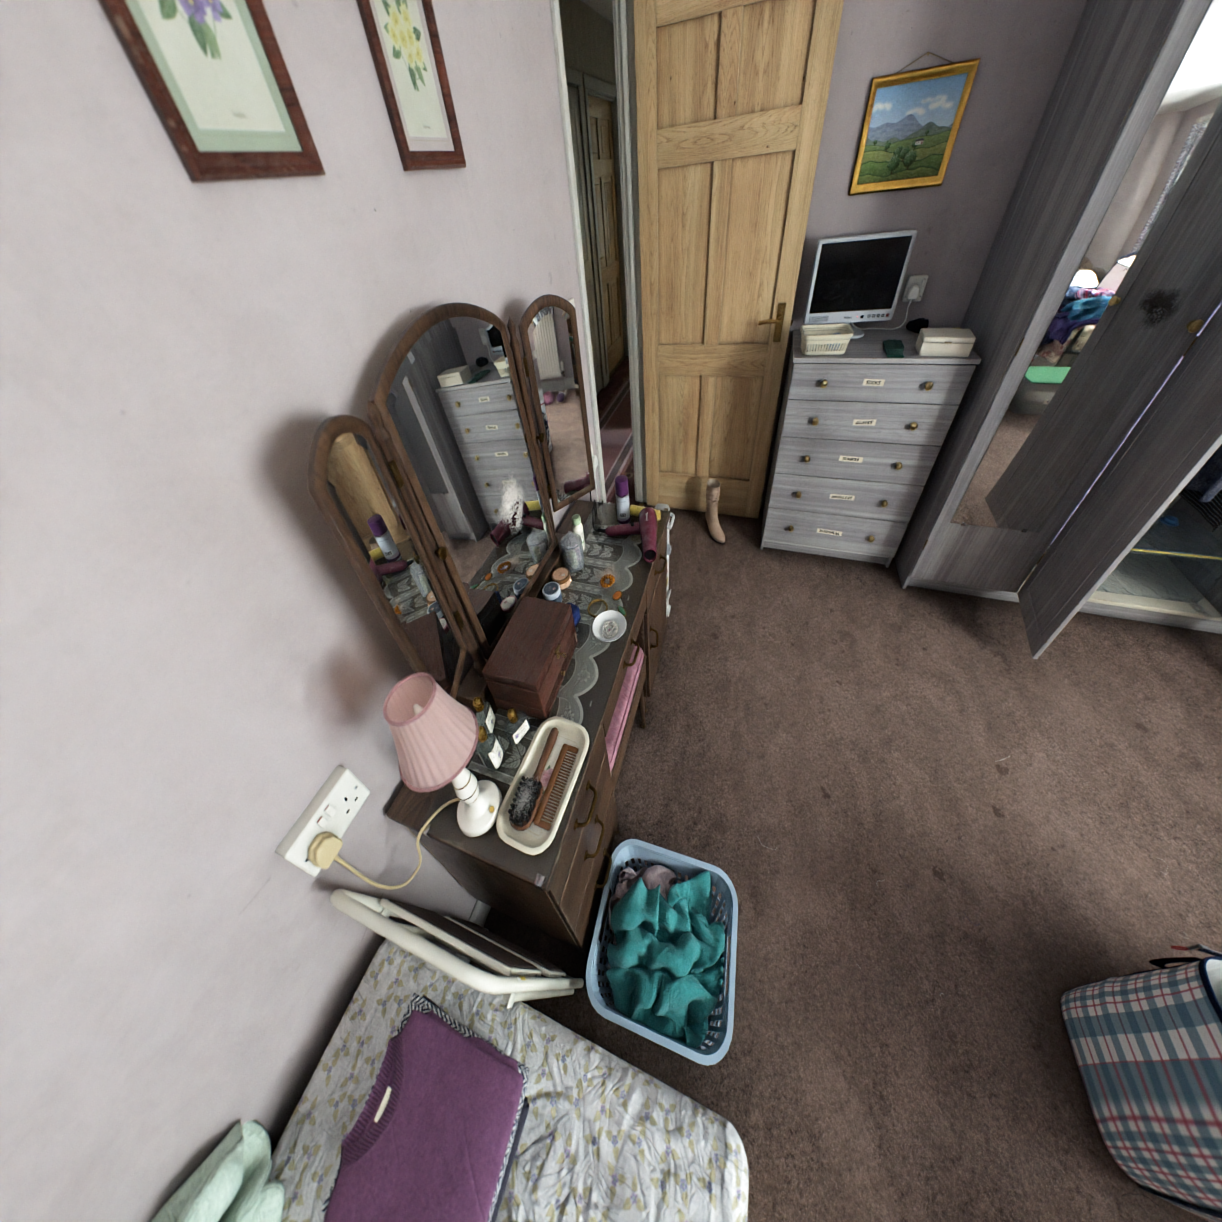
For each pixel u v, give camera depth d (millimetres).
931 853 1391
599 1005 1020
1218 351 1237
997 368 1600
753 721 1779
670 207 1959
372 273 709
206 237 497
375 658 820
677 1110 689
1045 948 1206
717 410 2439
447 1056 694
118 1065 516
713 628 2154
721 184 1840
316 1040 801
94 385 427
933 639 1974
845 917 1299
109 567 454
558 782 875
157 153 449
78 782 452
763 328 2118
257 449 577
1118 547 1433
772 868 1407
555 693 1022
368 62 656
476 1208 584
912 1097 1044
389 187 719
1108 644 1864
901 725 1703
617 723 1302
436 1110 653
